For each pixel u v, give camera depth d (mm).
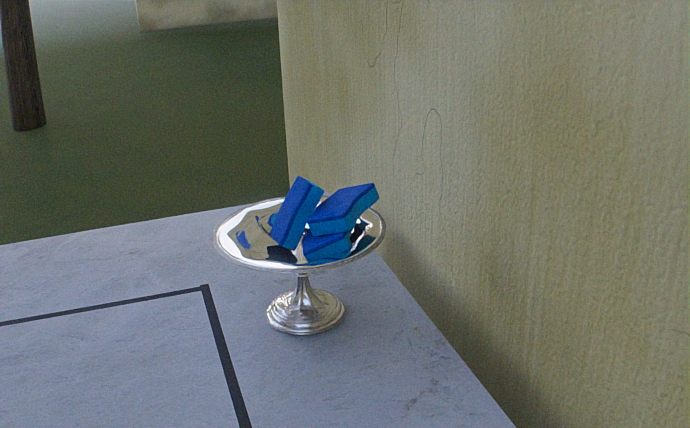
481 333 1103
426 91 1162
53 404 890
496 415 852
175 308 1106
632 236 697
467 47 989
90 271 1225
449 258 1184
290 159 2389
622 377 747
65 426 851
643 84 641
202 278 1192
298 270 909
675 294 643
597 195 747
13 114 5097
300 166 2247
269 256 1025
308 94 1983
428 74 1142
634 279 704
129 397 905
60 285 1182
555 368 891
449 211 1152
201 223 1393
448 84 1074
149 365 970
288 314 1045
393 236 1455
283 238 1000
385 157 1423
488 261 1040
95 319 1081
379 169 1473
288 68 2189
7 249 1315
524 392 986
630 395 735
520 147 894
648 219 668
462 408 868
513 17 852
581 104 747
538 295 908
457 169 1095
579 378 836
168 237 1340
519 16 838
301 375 943
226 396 905
